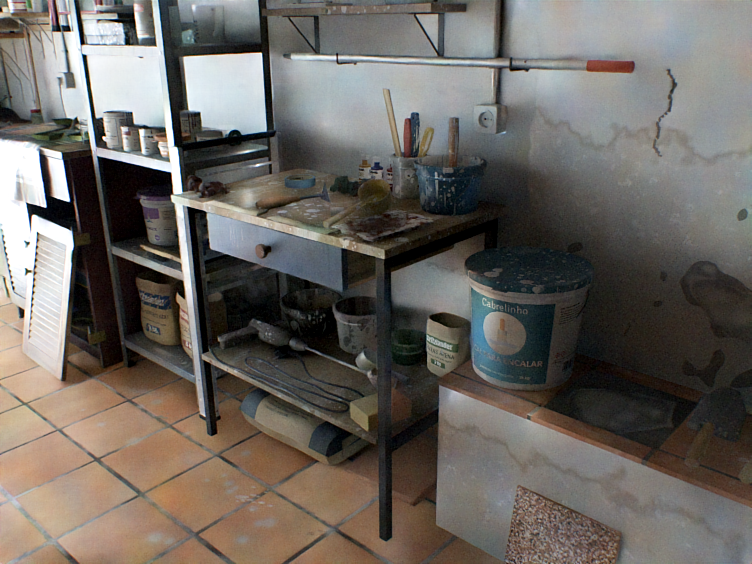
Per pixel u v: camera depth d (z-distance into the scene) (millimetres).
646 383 1708
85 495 2028
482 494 1738
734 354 1584
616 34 1571
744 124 1446
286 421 2201
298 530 1876
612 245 1711
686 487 1365
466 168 1725
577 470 1527
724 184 1503
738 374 1590
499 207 1854
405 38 1976
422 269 2164
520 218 1881
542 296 1562
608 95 1619
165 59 2060
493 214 1819
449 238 1737
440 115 1966
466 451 1736
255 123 2513
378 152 2157
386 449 1735
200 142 2144
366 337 2153
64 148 2530
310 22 2203
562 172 1748
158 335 2683
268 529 1881
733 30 1415
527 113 1784
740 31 1407
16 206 2866
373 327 2148
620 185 1657
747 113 1437
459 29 1852
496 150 1874
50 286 2716
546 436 1559
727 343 1588
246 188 2107
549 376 1655
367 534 1858
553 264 1694
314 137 2329
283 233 1752
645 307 1696
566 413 1597
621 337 1760
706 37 1451
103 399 2546
